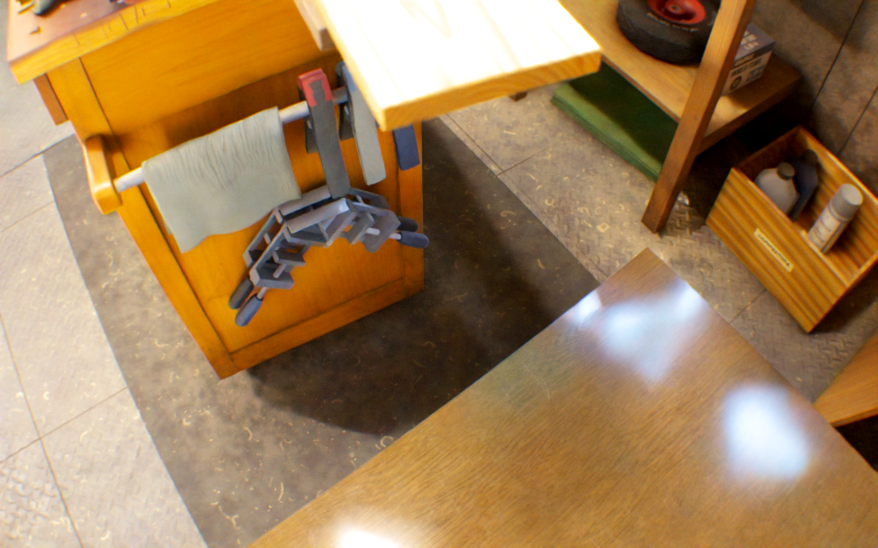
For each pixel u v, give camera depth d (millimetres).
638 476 756
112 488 1136
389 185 1020
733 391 817
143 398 1244
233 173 700
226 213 735
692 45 1333
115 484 1141
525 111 1701
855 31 1219
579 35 393
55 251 1429
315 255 1061
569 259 1456
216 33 656
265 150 704
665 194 1395
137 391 1251
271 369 1294
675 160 1314
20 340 1295
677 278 910
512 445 776
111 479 1145
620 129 1632
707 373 831
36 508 1093
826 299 1267
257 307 955
